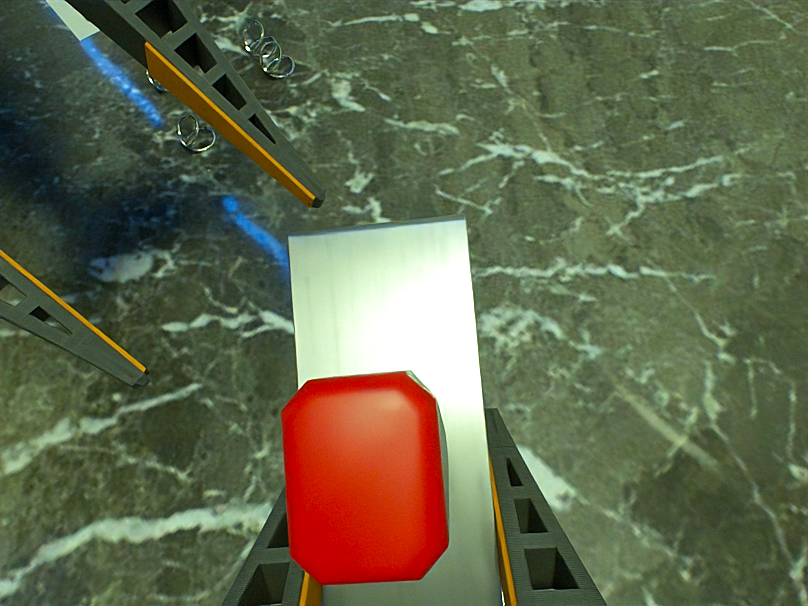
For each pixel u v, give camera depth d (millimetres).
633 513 269
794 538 263
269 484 280
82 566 268
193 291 325
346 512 89
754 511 268
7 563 270
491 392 295
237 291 324
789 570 258
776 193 338
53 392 303
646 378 295
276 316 317
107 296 325
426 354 132
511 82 380
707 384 293
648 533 265
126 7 161
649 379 295
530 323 310
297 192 172
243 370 304
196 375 304
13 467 288
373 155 360
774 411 286
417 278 133
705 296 313
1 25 417
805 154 348
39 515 278
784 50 382
